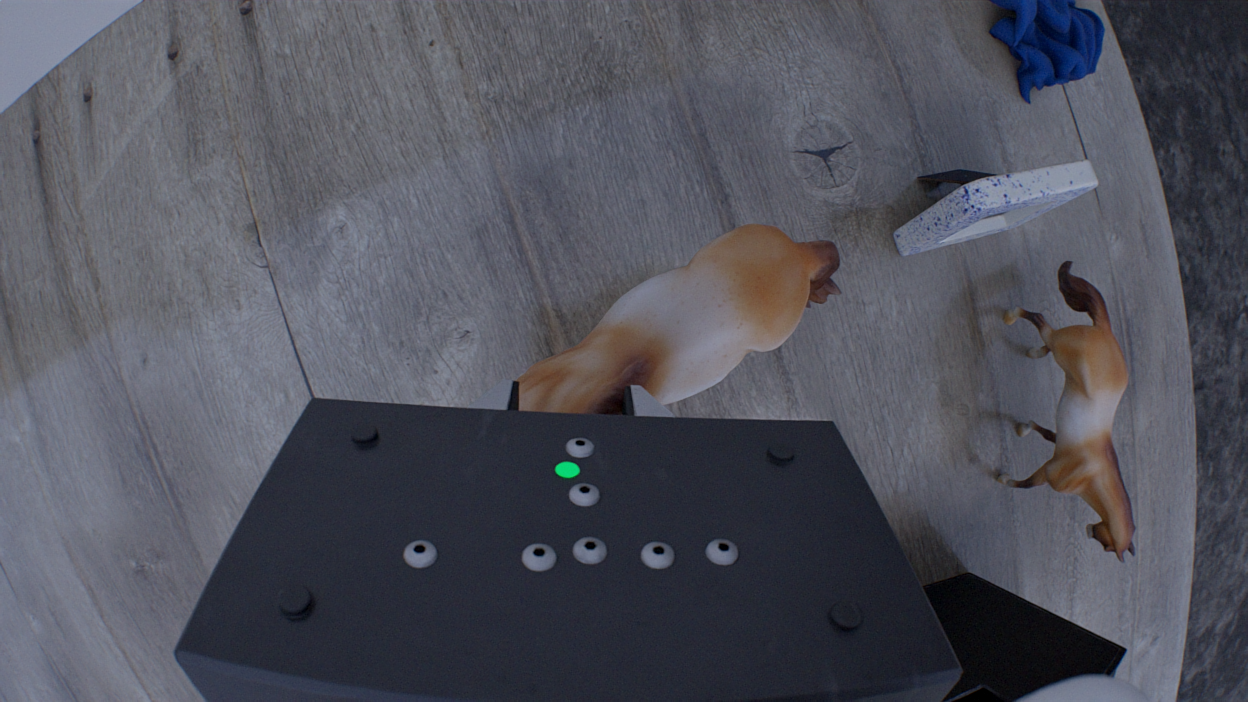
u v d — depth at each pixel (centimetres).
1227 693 162.8
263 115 41.6
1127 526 34.1
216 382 43.7
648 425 14.2
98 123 40.1
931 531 49.0
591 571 10.2
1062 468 39.2
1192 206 133.7
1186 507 52.0
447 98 42.6
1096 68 45.5
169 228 41.9
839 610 9.5
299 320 43.7
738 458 13.4
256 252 42.8
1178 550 52.6
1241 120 132.1
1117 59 45.5
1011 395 48.2
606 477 12.4
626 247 44.7
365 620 8.6
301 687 7.4
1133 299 48.3
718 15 43.2
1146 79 128.3
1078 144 46.2
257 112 41.5
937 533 49.1
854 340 46.6
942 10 44.1
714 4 43.1
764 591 10.0
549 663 8.4
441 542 10.3
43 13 31.6
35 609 44.4
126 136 40.6
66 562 44.2
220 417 44.0
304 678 7.4
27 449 42.7
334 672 7.6
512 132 43.3
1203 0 126.7
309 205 42.8
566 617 9.2
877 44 44.1
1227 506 147.6
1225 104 131.3
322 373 44.2
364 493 11.1
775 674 8.5
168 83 40.4
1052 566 50.8
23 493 43.1
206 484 44.5
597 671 8.4
